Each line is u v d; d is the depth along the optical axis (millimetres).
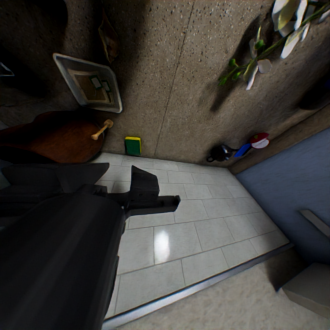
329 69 188
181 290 156
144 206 76
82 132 181
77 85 163
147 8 117
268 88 209
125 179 285
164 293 149
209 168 492
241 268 205
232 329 146
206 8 120
